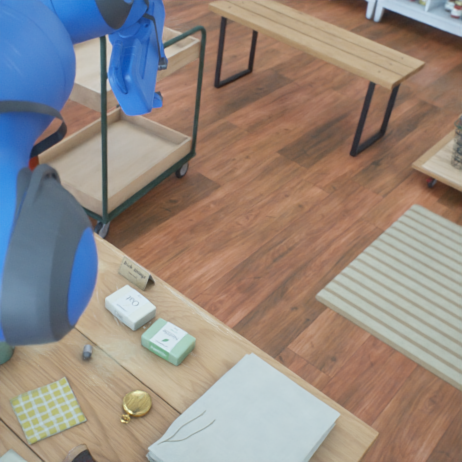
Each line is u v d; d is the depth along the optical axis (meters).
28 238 0.396
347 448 1.093
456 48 4.490
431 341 2.352
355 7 4.868
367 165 3.217
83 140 2.828
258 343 2.261
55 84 0.479
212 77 3.740
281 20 3.340
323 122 3.492
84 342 1.199
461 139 3.115
